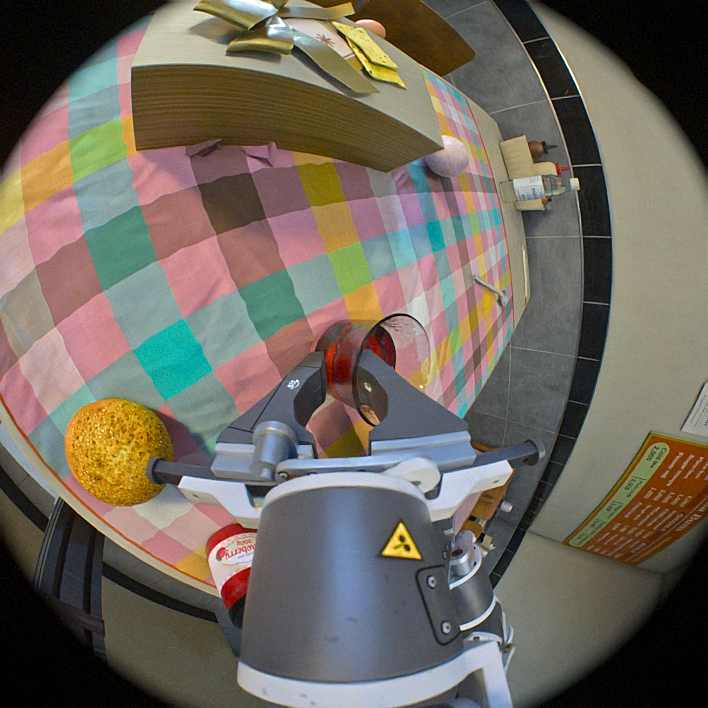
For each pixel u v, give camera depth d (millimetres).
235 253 141
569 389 823
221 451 81
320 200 173
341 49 75
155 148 84
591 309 620
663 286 348
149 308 111
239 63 50
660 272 341
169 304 119
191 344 132
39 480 140
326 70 72
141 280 104
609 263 492
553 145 389
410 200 245
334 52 69
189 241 119
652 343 448
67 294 72
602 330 612
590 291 596
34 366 59
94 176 64
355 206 197
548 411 959
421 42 265
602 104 198
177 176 102
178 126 76
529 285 770
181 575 125
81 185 60
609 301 548
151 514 114
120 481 79
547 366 876
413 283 266
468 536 143
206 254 128
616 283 503
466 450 81
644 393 521
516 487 1373
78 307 79
